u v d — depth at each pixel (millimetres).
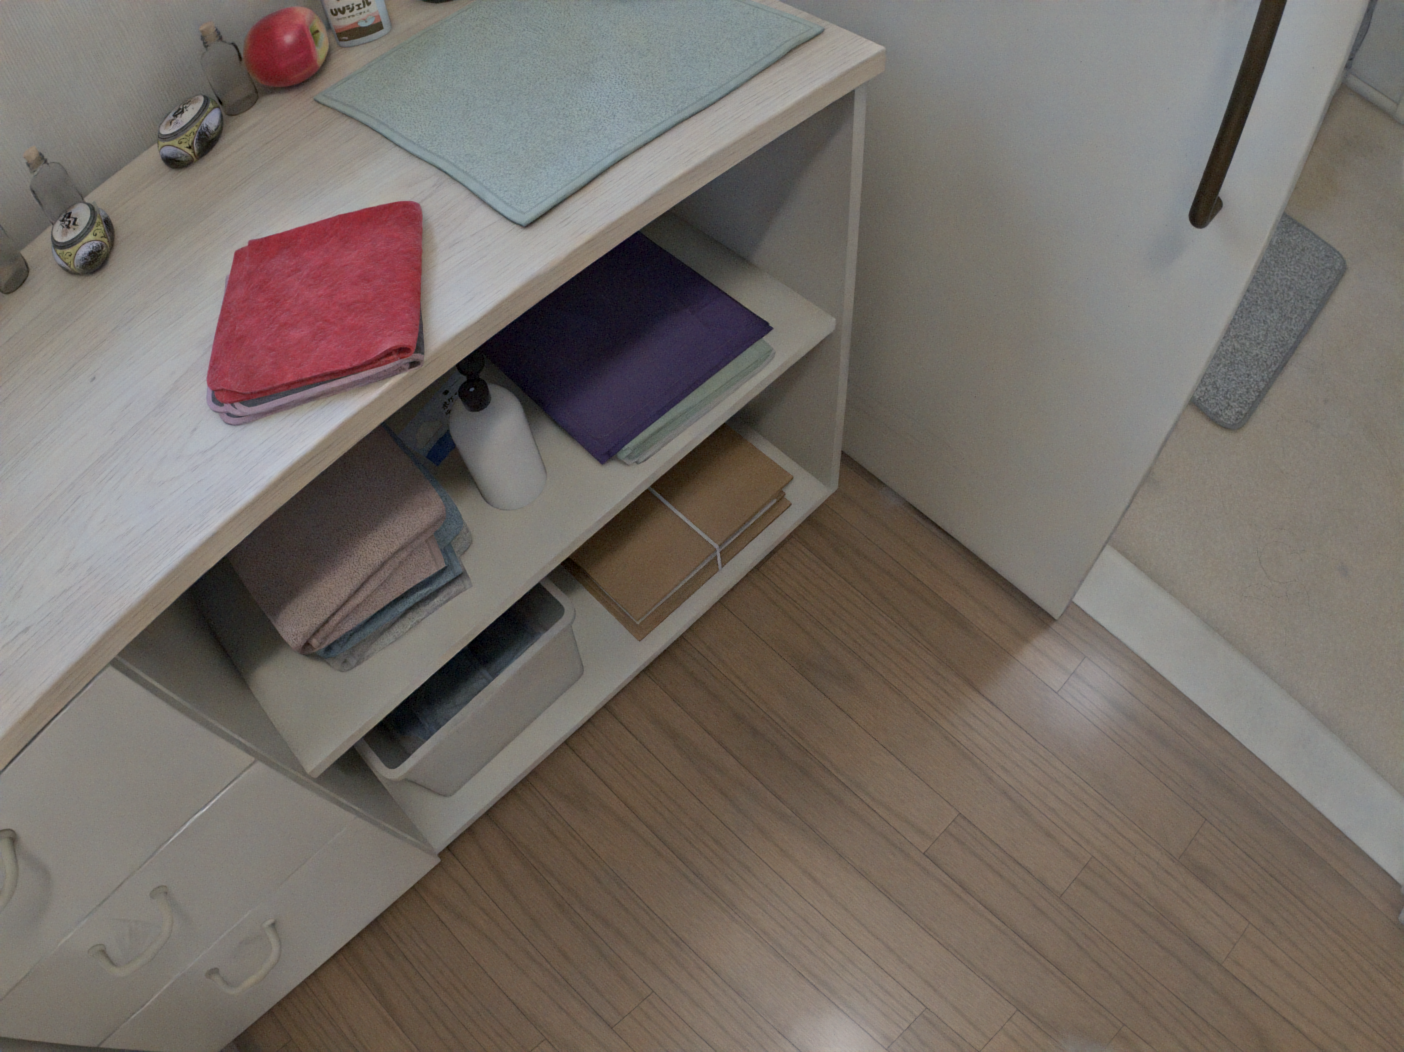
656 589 1225
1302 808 1131
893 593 1366
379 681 868
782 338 1042
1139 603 1320
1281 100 553
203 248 666
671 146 669
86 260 650
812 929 1133
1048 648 1302
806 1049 1051
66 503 549
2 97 609
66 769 529
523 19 785
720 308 1038
